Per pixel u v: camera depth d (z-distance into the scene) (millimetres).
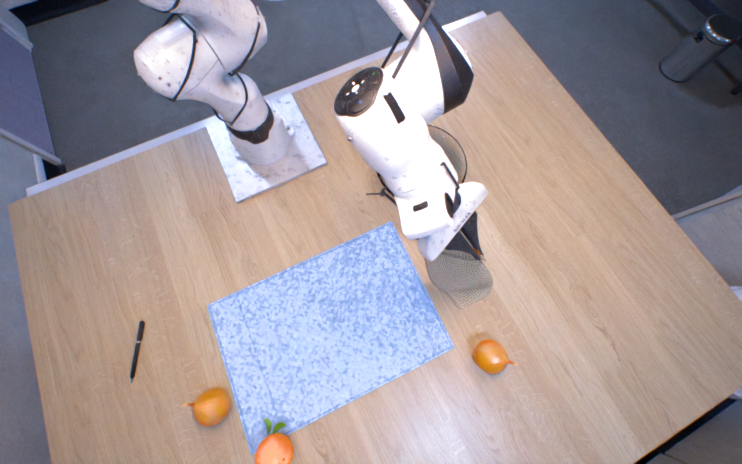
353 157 923
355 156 924
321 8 2117
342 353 757
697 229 1309
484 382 745
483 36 1071
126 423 710
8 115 1570
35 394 1111
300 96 987
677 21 2122
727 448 1167
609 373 754
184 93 585
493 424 719
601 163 928
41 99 1857
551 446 707
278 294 797
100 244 835
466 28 1081
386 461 694
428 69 380
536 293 810
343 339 766
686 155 1807
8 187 1387
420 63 381
